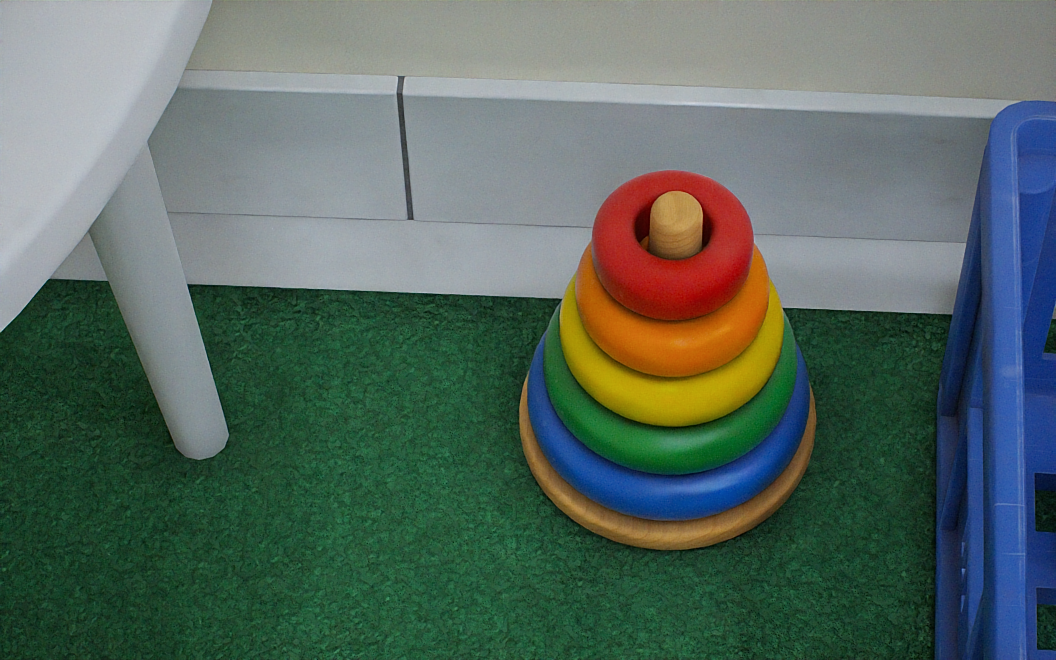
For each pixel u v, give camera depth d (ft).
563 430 3.032
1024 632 2.354
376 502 3.109
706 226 2.884
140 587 3.042
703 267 2.816
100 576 3.052
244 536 3.083
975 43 3.080
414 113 3.206
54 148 1.562
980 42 3.078
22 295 1.546
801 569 3.044
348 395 3.204
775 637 2.990
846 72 3.140
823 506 3.096
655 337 2.851
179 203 3.385
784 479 3.068
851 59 3.120
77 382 3.221
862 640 2.985
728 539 3.052
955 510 2.943
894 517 3.085
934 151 3.202
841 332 3.249
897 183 3.259
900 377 3.207
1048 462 3.080
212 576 3.050
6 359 3.244
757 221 3.342
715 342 2.854
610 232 2.848
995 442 2.482
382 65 3.183
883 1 3.031
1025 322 3.021
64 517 3.102
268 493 3.119
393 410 3.189
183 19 1.643
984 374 2.609
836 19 3.063
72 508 3.110
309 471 3.137
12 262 1.520
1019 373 2.528
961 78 3.134
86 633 3.005
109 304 3.294
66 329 3.271
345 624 3.009
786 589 3.028
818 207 3.310
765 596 3.023
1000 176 2.678
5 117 1.578
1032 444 3.096
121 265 2.775
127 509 3.108
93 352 3.249
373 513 3.100
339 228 3.386
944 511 2.949
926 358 3.223
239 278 3.340
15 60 1.607
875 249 3.352
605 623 3.005
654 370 2.871
